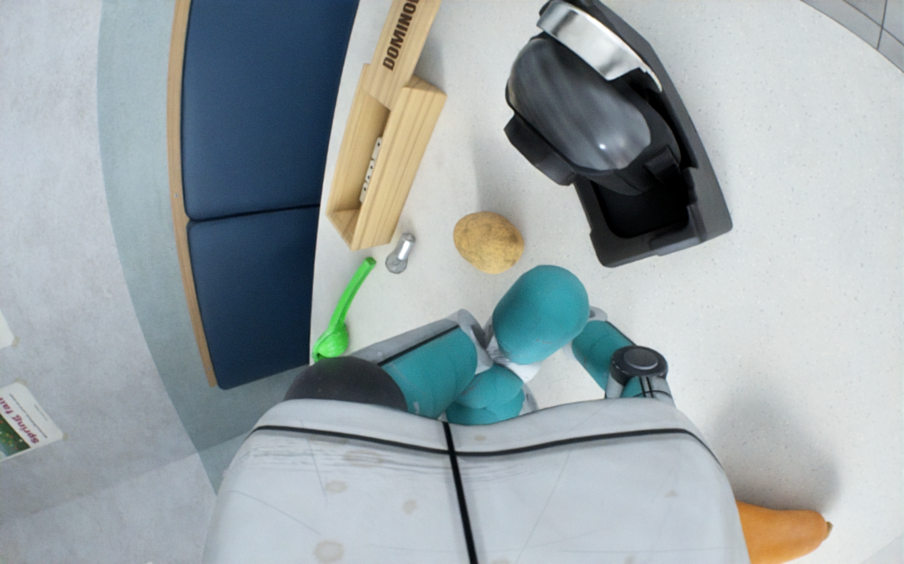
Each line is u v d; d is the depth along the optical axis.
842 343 0.118
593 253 0.226
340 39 0.609
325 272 0.525
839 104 0.089
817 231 0.120
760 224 0.145
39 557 0.498
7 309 0.403
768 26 0.101
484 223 0.238
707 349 0.183
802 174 0.119
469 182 0.285
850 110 0.085
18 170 0.316
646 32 0.153
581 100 0.091
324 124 0.729
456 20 0.243
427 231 0.337
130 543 0.792
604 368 0.104
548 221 0.244
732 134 0.142
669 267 0.191
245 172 0.684
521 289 0.084
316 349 0.481
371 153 0.348
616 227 0.187
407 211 0.351
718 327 0.176
